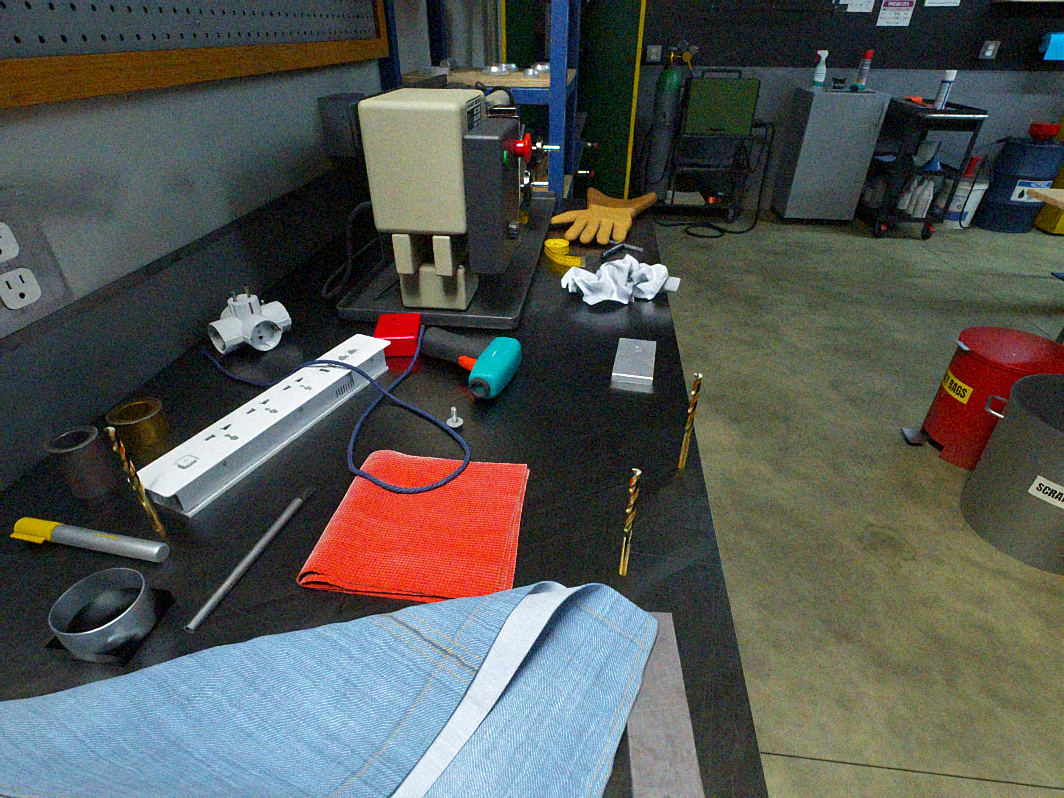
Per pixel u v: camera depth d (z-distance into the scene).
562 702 0.366
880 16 3.953
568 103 1.745
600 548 0.479
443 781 0.328
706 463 1.975
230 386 0.687
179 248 0.739
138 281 0.675
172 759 0.325
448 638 0.380
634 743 0.341
